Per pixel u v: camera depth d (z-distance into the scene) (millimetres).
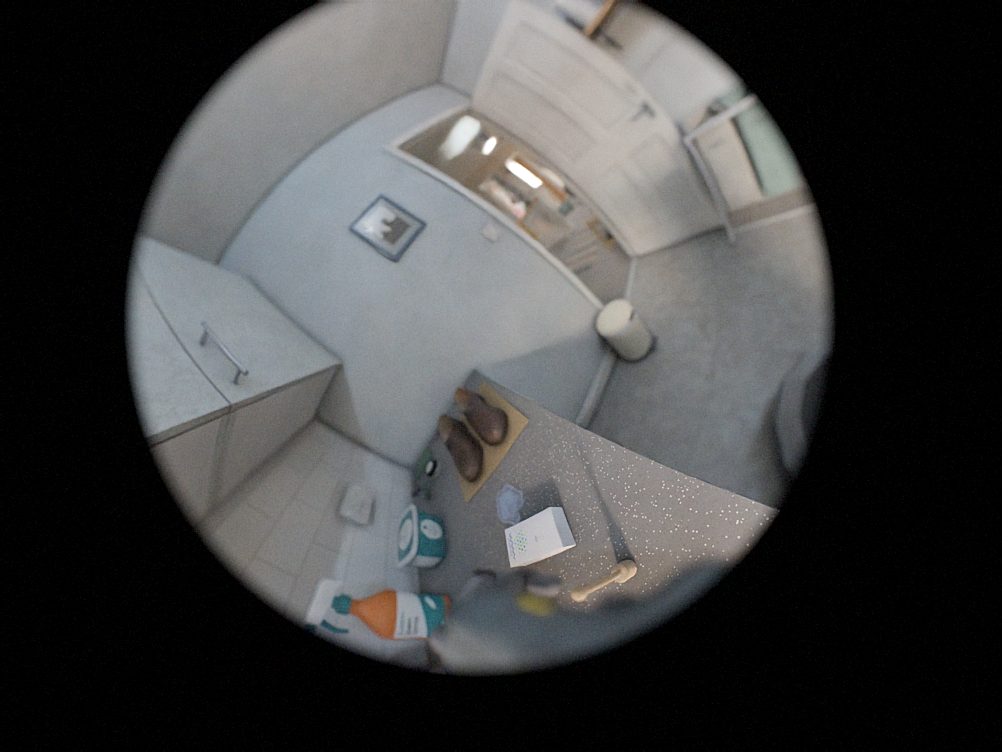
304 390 434
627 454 182
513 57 566
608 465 194
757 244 433
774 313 317
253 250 573
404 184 848
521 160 4437
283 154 519
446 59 740
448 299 885
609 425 950
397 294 816
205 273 275
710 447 396
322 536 222
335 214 732
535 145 1123
